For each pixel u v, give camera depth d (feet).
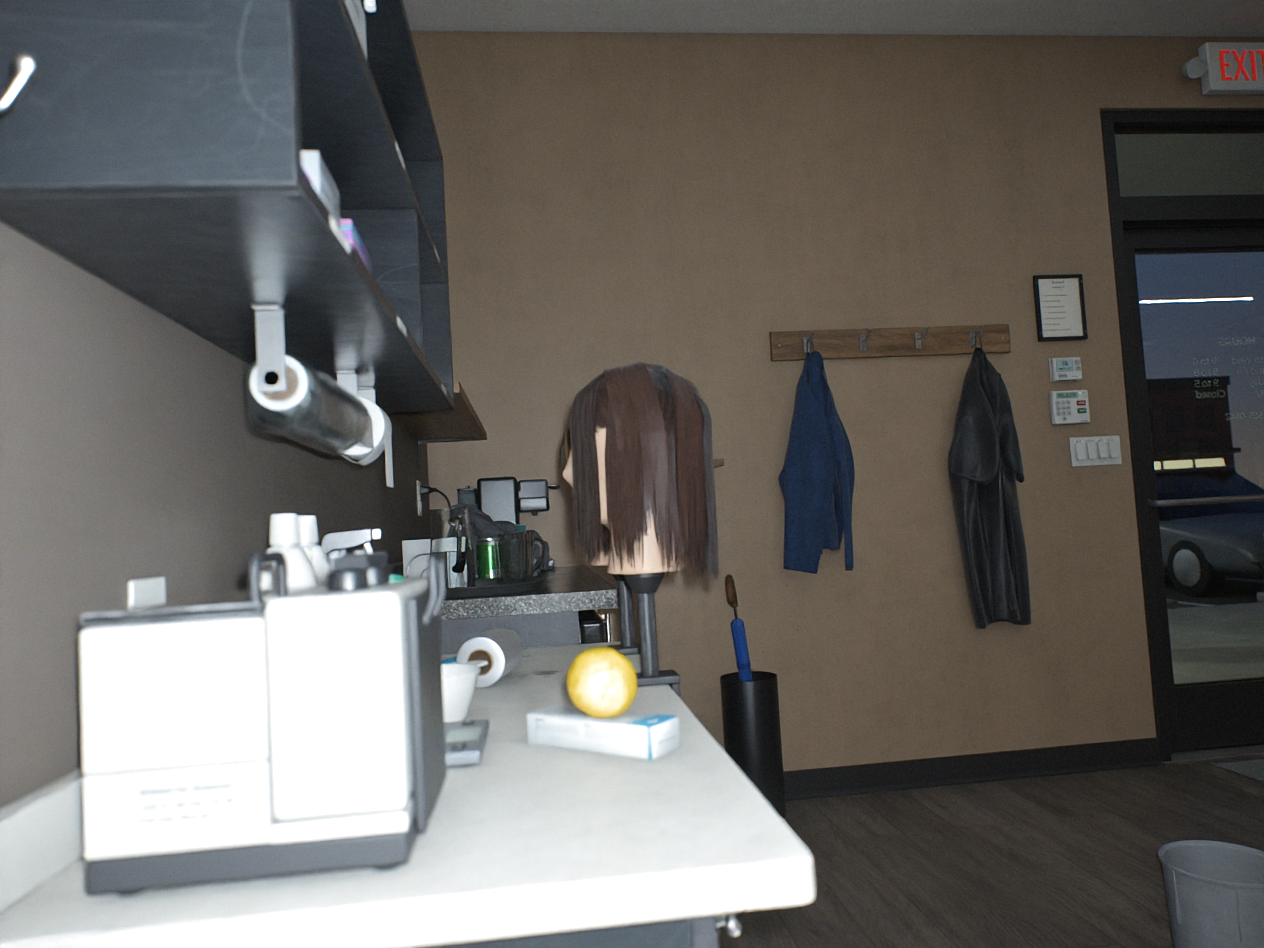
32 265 2.174
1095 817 8.991
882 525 10.461
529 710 3.593
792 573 10.302
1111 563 10.755
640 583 4.008
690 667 10.099
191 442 3.123
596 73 10.418
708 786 2.422
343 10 2.619
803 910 7.254
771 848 1.941
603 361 10.210
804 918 7.109
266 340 2.895
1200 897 5.302
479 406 10.017
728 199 10.502
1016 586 10.302
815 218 10.609
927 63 10.899
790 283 10.522
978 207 10.854
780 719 10.178
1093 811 9.167
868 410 10.531
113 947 1.706
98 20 1.893
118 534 2.547
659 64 10.512
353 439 4.181
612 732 2.810
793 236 10.564
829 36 10.777
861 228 10.667
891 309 10.644
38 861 1.963
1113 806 9.282
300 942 1.745
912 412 10.592
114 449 2.549
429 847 2.071
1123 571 10.766
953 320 10.724
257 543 3.794
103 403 2.498
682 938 1.925
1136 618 10.747
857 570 10.392
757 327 10.442
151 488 2.780
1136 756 10.623
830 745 10.224
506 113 10.266
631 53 10.481
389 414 7.150
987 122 10.939
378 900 1.783
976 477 10.246
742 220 10.505
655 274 10.344
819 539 9.958
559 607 5.755
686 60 10.552
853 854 8.384
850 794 10.168
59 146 1.868
